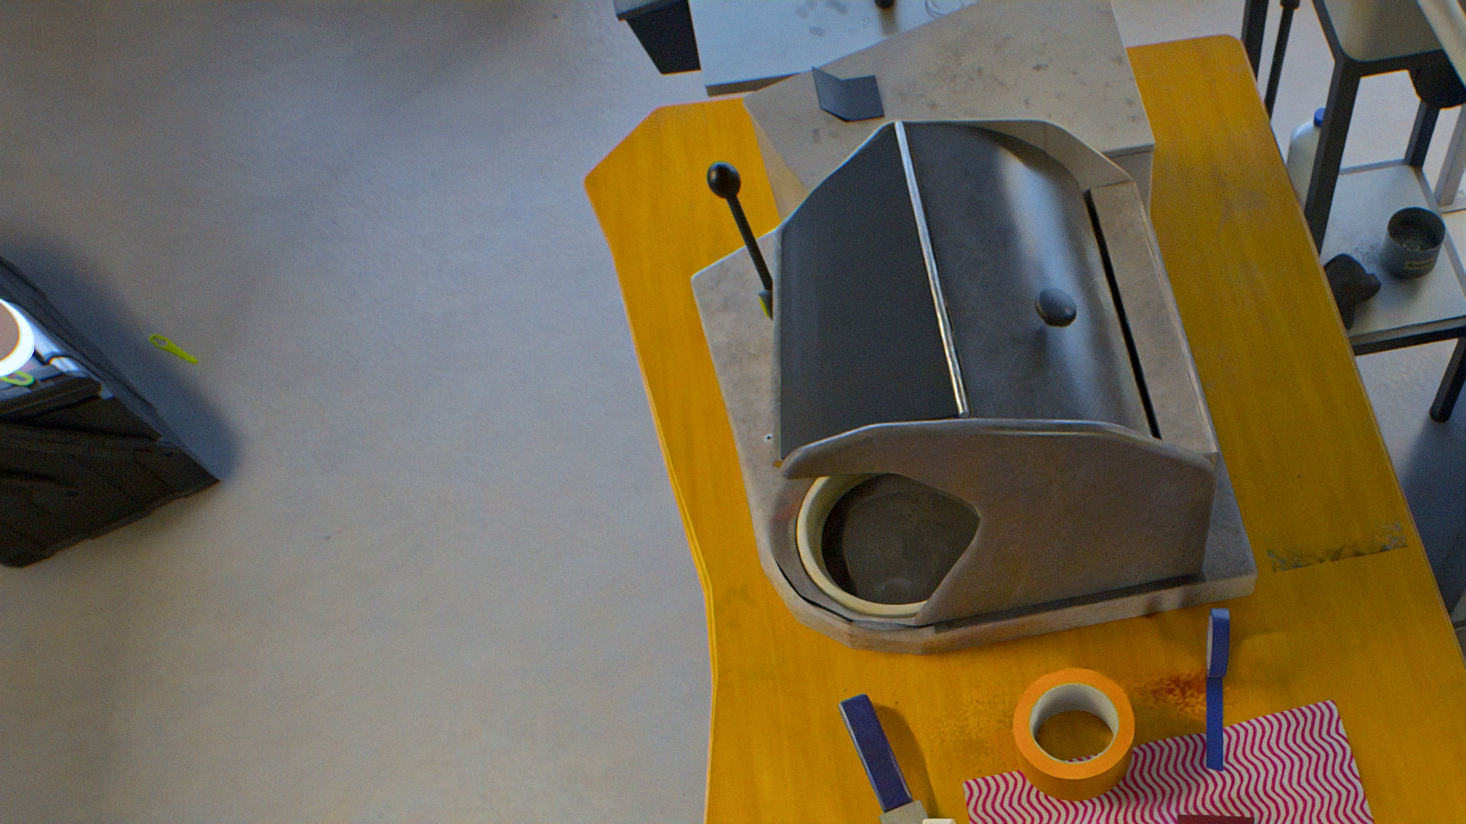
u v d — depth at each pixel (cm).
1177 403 104.0
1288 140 262.6
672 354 129.5
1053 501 101.0
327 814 206.4
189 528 224.7
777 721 115.1
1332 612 120.2
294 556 223.3
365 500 227.6
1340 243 220.2
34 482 211.0
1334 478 125.6
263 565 222.5
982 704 116.1
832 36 146.7
